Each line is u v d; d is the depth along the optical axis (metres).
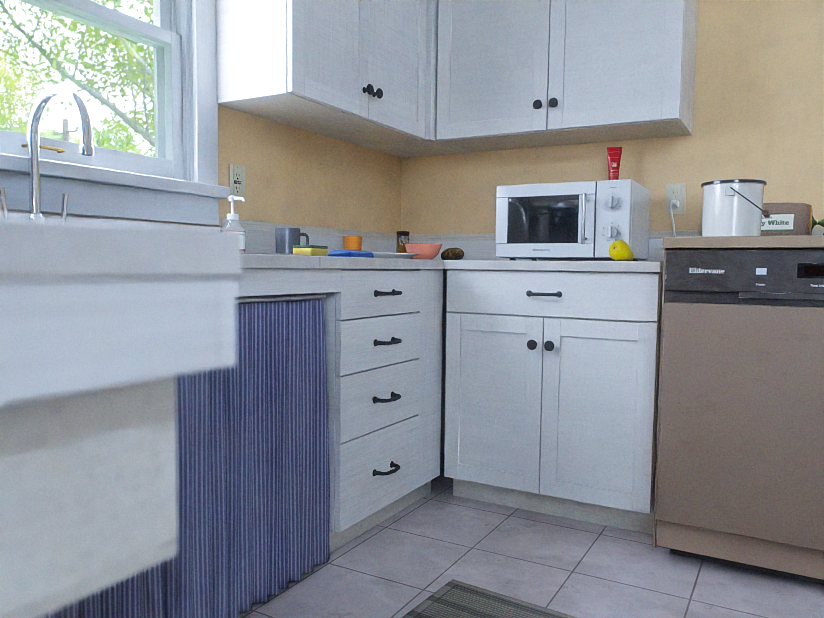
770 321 1.733
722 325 1.789
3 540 0.388
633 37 2.265
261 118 2.270
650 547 2.039
